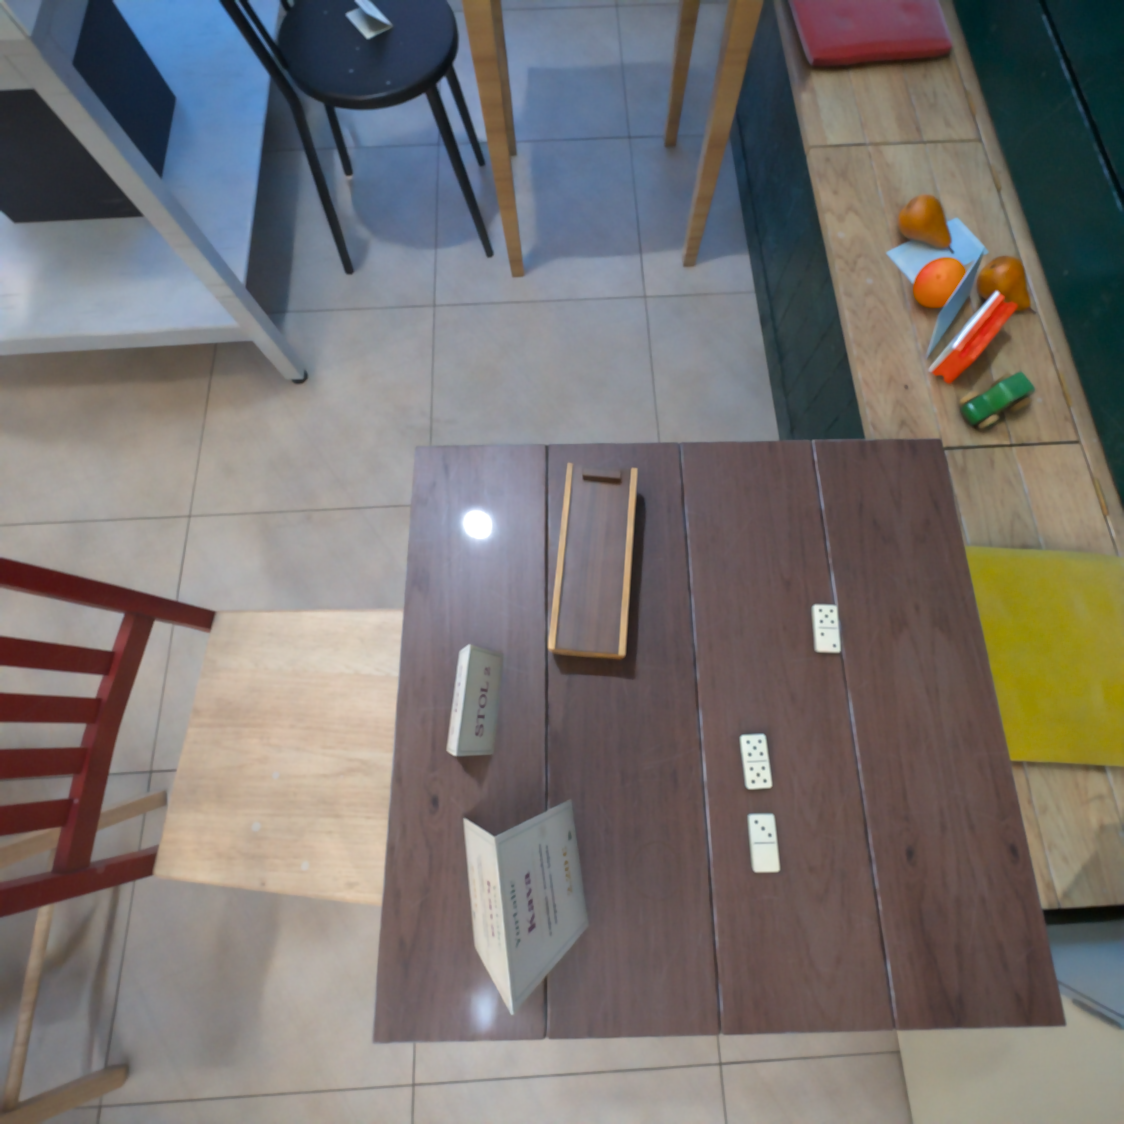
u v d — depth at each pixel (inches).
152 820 47.46
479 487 23.99
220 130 56.56
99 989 44.06
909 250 42.13
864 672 21.90
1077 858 30.84
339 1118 41.88
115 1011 43.67
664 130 67.69
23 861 46.55
